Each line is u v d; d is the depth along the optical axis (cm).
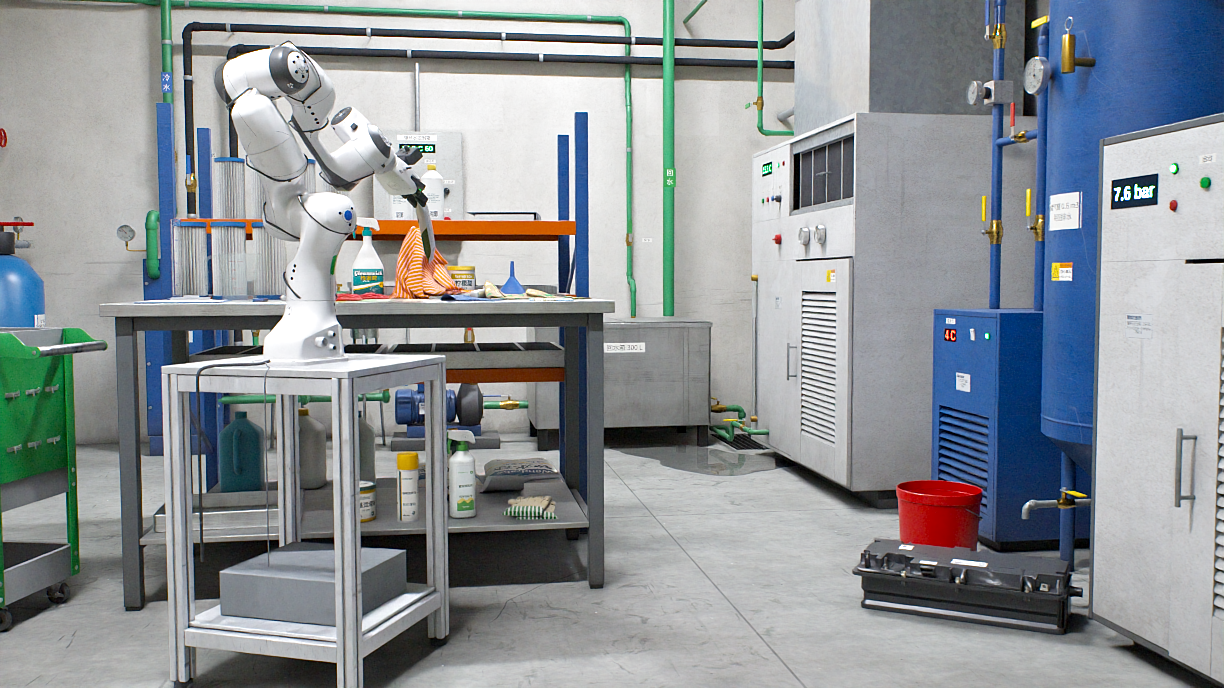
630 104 628.8
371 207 615.3
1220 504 218.6
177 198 598.5
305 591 235.8
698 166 643.9
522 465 409.1
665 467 517.8
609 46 631.3
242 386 227.9
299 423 404.3
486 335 629.9
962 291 419.2
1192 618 226.8
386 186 290.5
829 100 455.7
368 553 257.9
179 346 348.4
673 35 609.3
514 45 622.6
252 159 234.4
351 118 269.2
